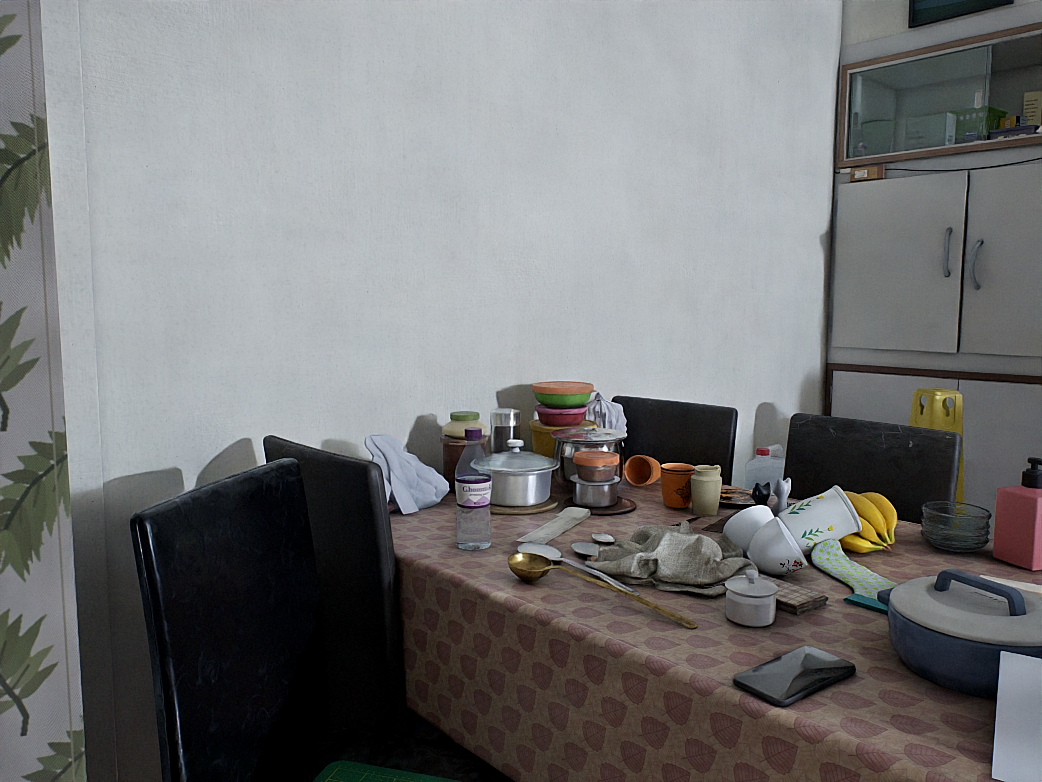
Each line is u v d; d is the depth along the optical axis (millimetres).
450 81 1930
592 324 2333
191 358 1569
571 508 1693
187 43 1518
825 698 912
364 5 1760
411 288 1901
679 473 1719
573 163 2230
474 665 1274
